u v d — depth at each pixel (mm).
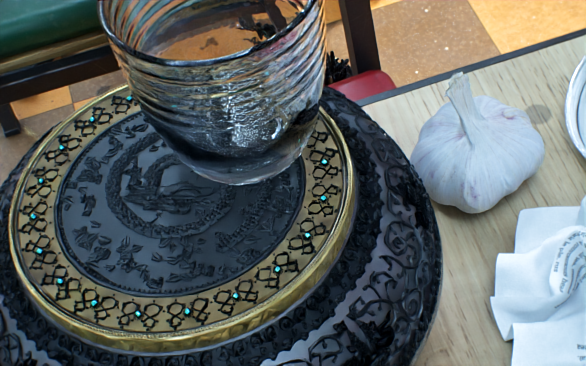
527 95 612
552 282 507
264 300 422
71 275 441
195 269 434
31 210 464
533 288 517
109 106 497
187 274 434
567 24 1715
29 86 1186
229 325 417
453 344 522
